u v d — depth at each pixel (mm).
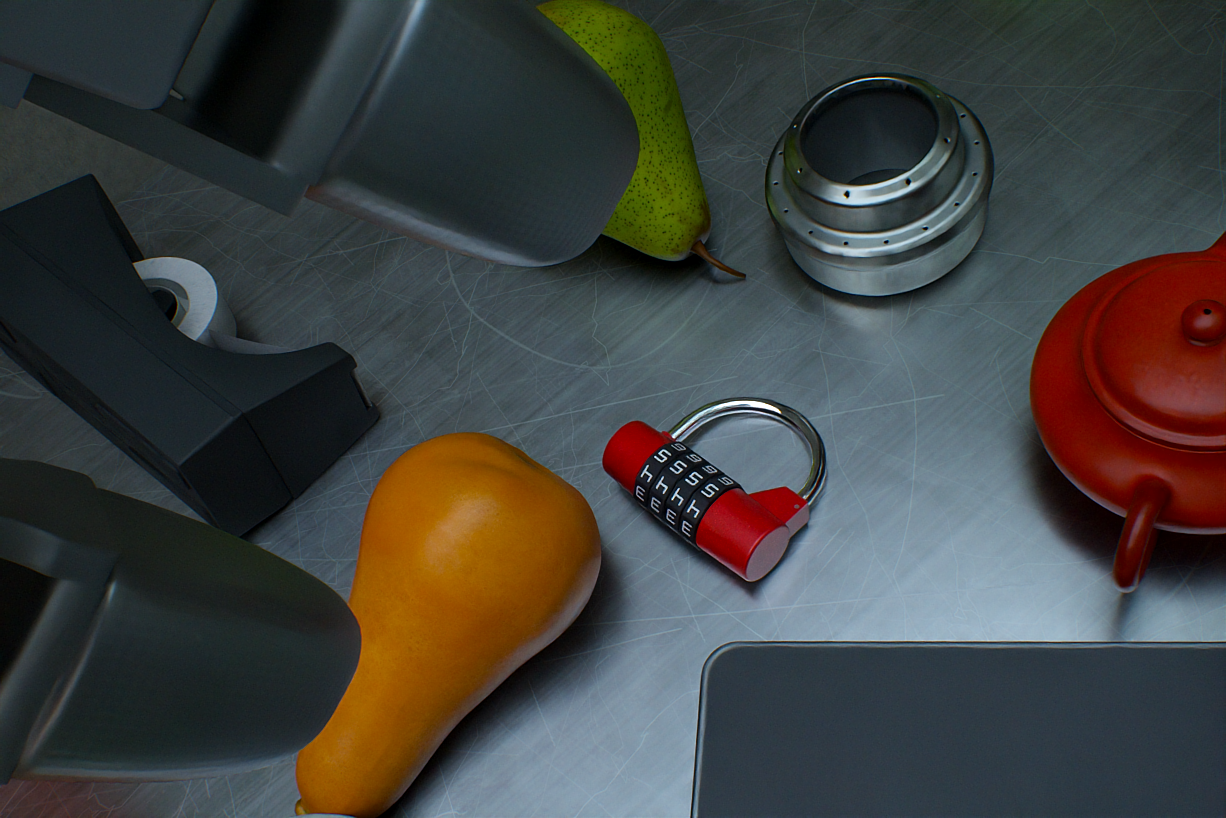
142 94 84
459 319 467
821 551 381
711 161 469
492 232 112
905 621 364
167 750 116
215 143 96
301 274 501
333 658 126
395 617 351
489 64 103
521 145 108
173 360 424
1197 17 438
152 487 469
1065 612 352
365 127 100
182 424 409
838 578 376
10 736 108
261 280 506
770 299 432
